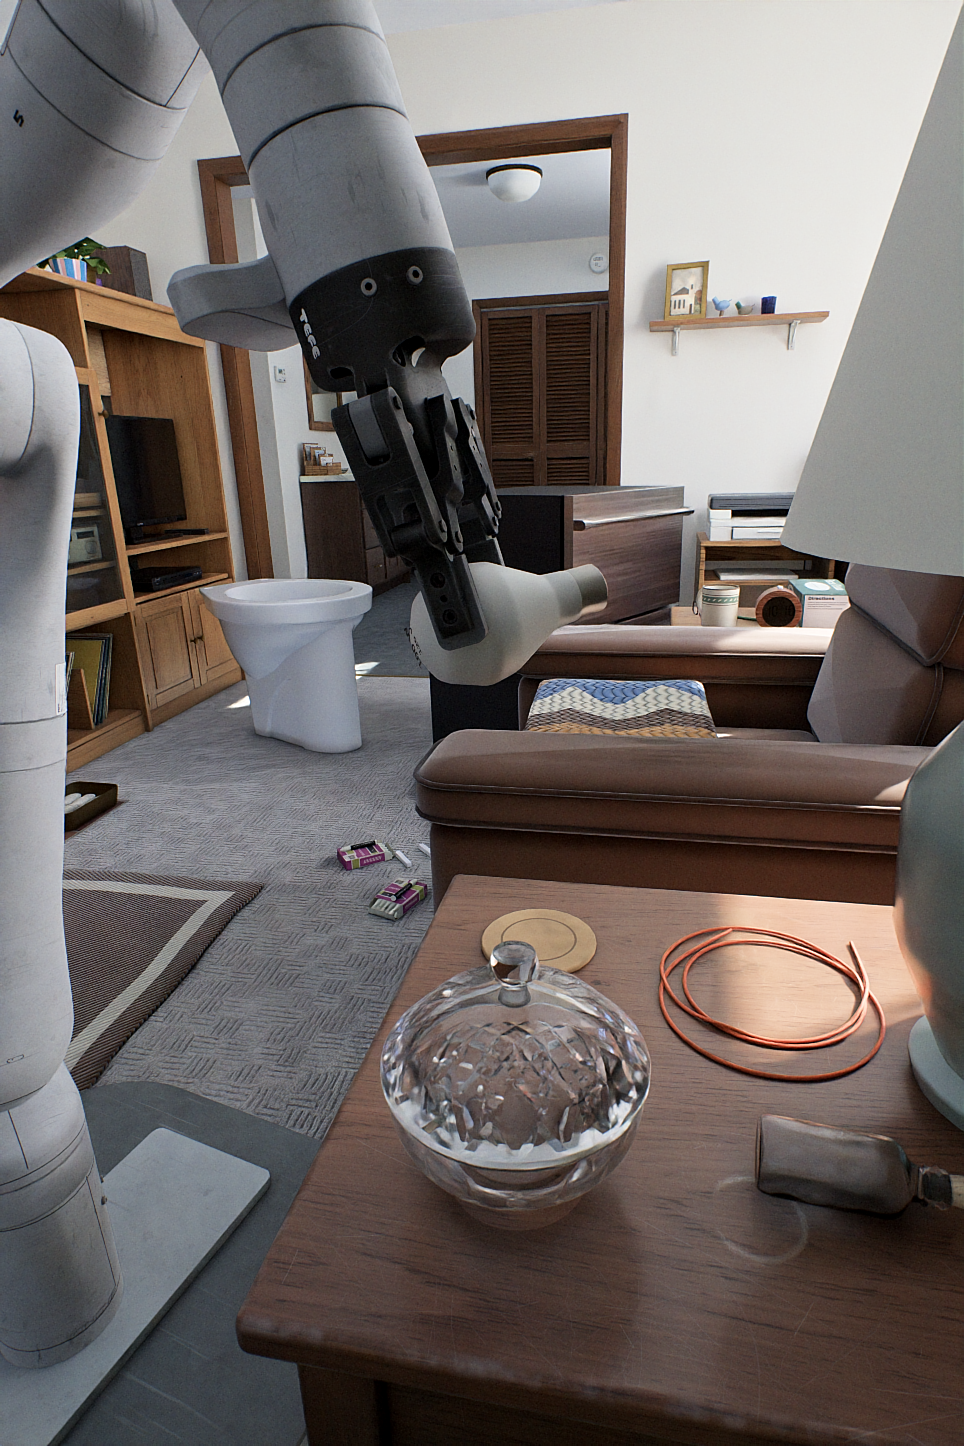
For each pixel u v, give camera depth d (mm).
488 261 5938
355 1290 392
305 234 310
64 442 492
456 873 1008
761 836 886
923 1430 330
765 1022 567
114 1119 864
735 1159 458
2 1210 569
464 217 5197
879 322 362
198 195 3234
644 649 1550
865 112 2735
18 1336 607
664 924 689
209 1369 623
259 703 2957
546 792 918
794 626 1838
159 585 3166
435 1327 374
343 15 297
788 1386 347
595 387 6075
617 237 2982
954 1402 339
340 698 2749
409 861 2009
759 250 2919
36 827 521
